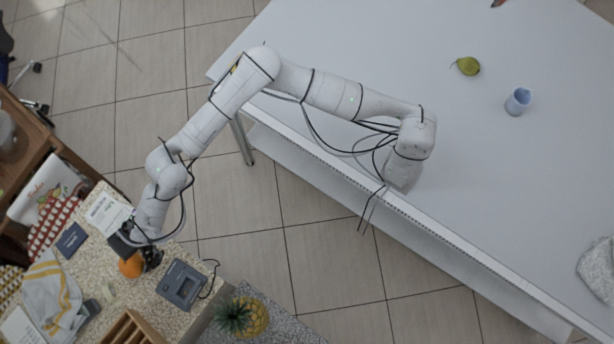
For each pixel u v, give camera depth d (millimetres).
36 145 1616
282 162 2162
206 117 1027
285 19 1657
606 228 1391
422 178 1457
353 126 1517
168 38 2672
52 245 1280
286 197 2351
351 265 2238
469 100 1543
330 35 1631
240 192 2362
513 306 1932
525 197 1432
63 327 1161
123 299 1230
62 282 1227
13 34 2745
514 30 1639
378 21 1649
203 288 1240
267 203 2342
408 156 1220
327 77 1095
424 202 1433
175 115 2506
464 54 1602
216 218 2321
